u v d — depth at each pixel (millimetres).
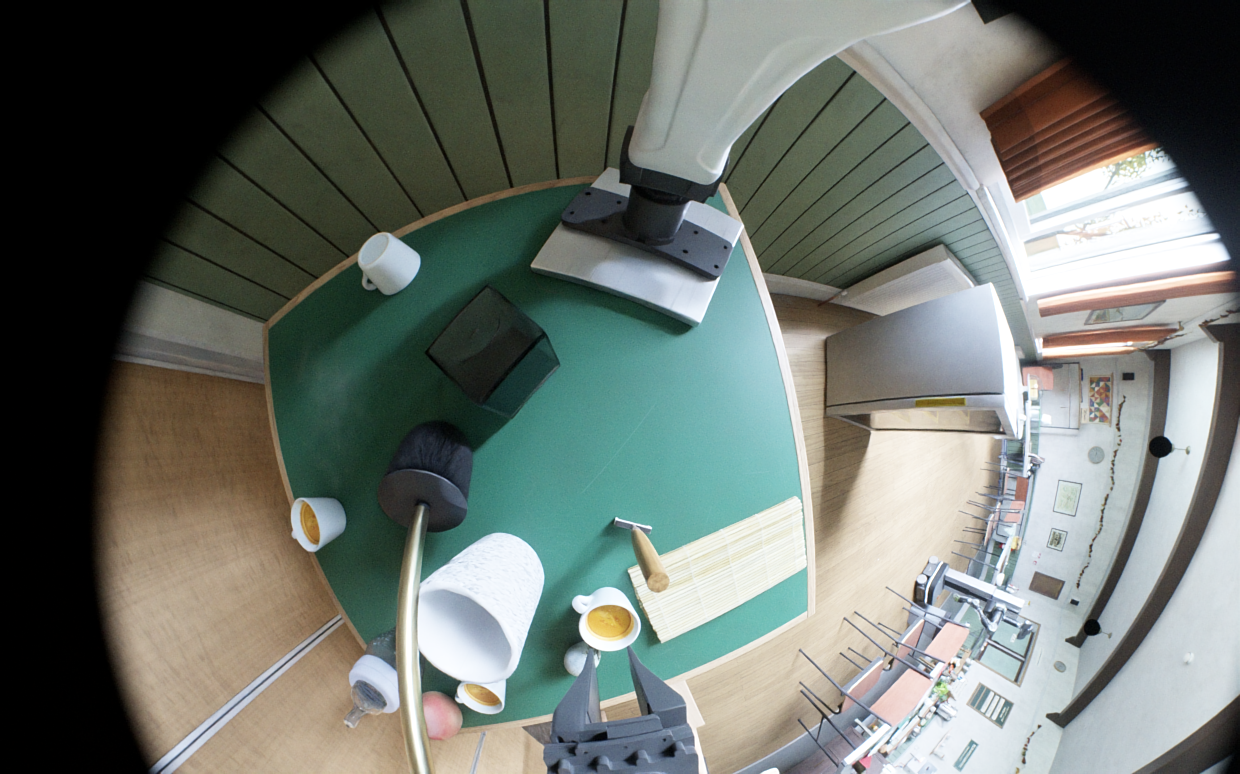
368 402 144
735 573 329
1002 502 3362
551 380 220
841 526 1386
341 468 142
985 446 2499
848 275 764
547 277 187
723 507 311
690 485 292
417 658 89
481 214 128
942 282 552
